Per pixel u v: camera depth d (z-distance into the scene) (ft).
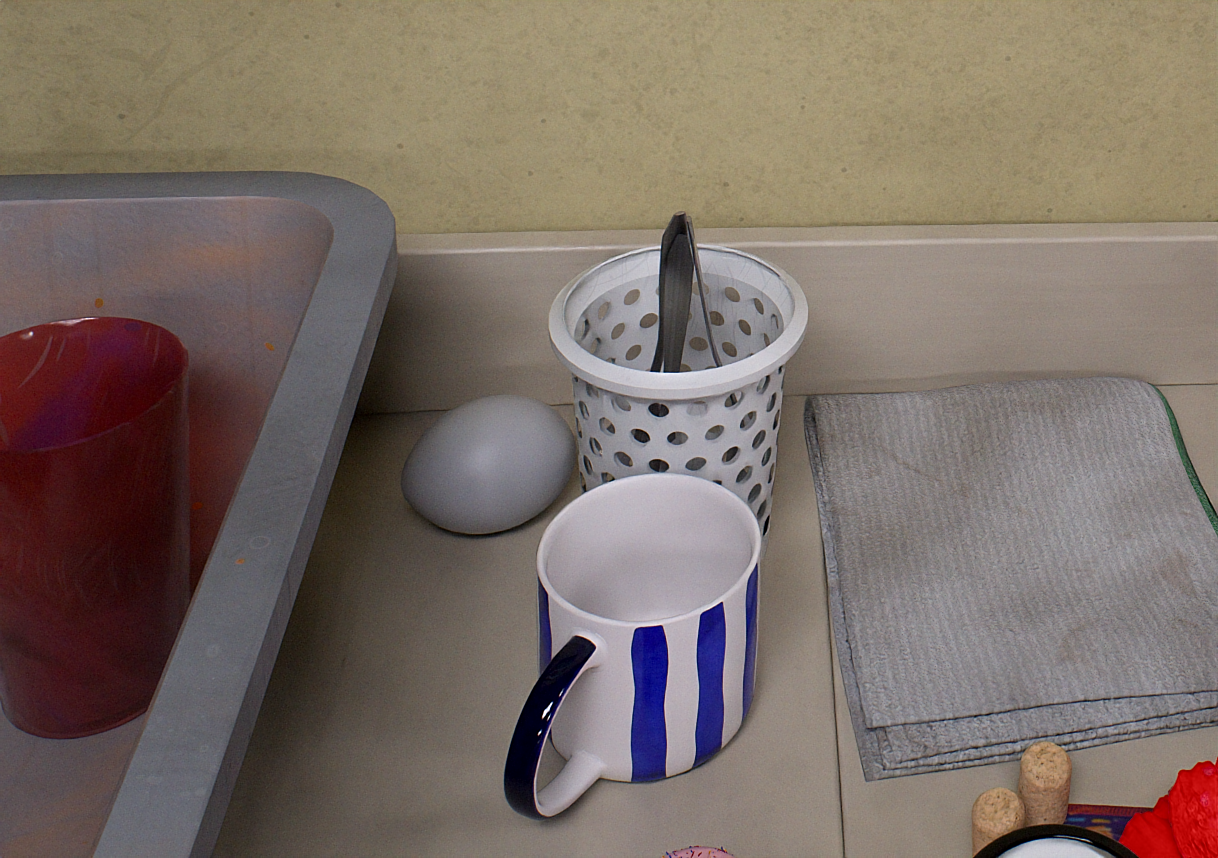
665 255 2.645
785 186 3.151
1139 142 3.222
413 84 2.964
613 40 2.982
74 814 2.371
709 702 2.429
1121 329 3.273
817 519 2.948
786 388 3.217
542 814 2.300
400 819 2.395
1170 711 2.590
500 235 3.044
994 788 2.361
